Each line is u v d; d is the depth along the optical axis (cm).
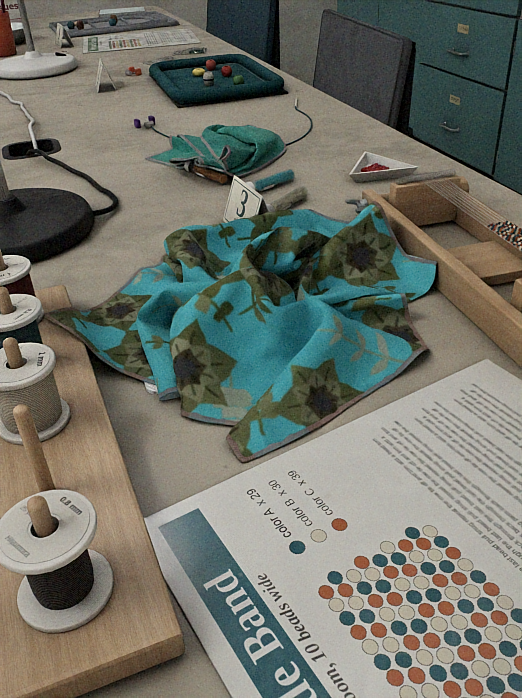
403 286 57.4
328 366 45.7
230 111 107.4
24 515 29.5
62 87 126.9
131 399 46.7
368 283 58.0
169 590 33.7
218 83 120.4
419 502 37.4
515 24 222.3
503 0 224.5
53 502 30.1
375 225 59.3
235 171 82.4
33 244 64.4
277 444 41.9
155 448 42.4
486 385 45.8
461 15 246.6
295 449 41.4
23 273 49.2
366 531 35.9
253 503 37.9
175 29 176.6
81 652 29.0
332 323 45.8
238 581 33.7
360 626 31.3
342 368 46.5
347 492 38.3
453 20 251.6
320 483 39.0
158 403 46.2
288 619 31.8
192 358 46.5
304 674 29.5
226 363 47.7
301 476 39.5
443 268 55.5
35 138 98.4
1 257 49.4
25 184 83.7
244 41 188.3
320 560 34.5
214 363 47.1
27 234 65.6
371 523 36.3
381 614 31.8
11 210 68.4
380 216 59.3
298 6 346.7
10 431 40.6
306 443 41.8
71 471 38.2
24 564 27.4
